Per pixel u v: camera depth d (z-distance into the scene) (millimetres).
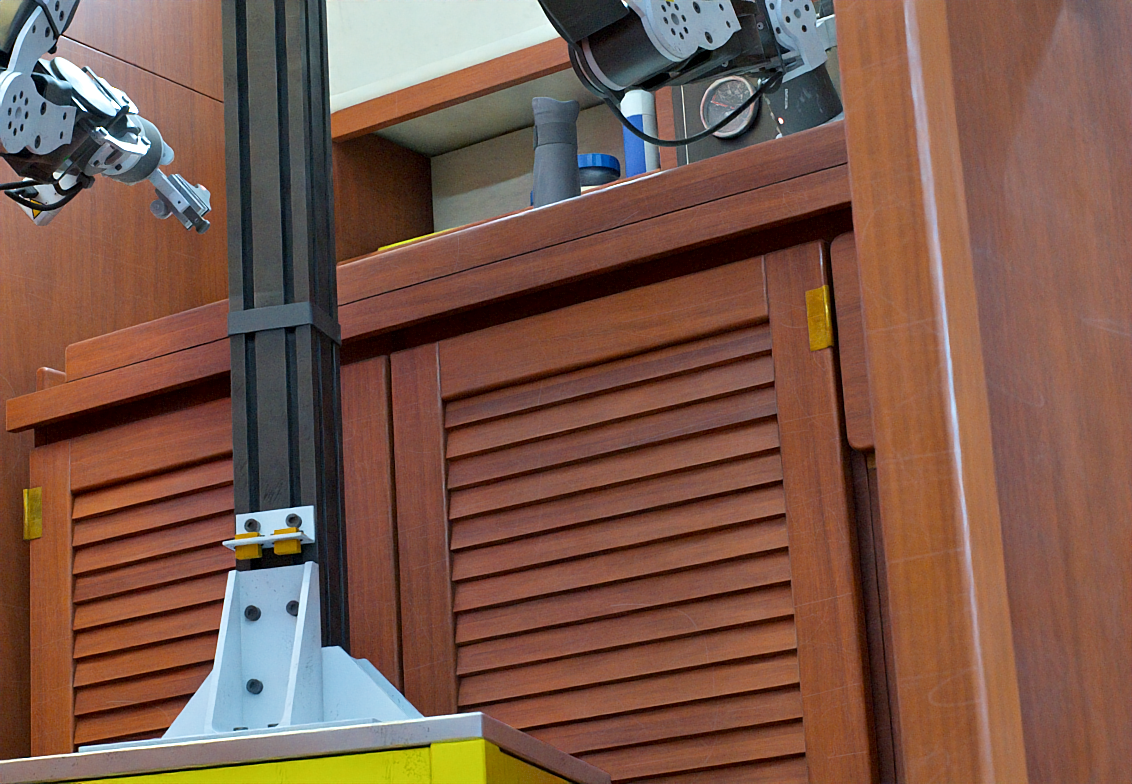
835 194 1904
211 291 2689
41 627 2300
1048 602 1294
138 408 2309
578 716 1968
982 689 1188
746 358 1948
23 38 1930
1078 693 1302
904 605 1216
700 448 1955
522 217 2065
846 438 1891
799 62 2226
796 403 1909
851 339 1893
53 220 2518
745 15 2133
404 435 2110
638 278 2031
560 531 2015
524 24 2675
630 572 1967
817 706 1851
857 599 1855
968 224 1308
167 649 2220
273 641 1804
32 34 1942
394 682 2068
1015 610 1261
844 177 1903
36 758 1679
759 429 1930
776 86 2198
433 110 2740
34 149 1967
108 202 2587
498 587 2036
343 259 2778
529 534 2027
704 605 1928
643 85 2099
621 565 1974
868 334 1255
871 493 1879
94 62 2612
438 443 2089
